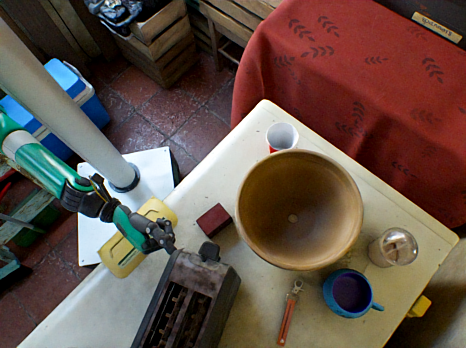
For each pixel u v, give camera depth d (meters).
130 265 0.850
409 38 0.992
